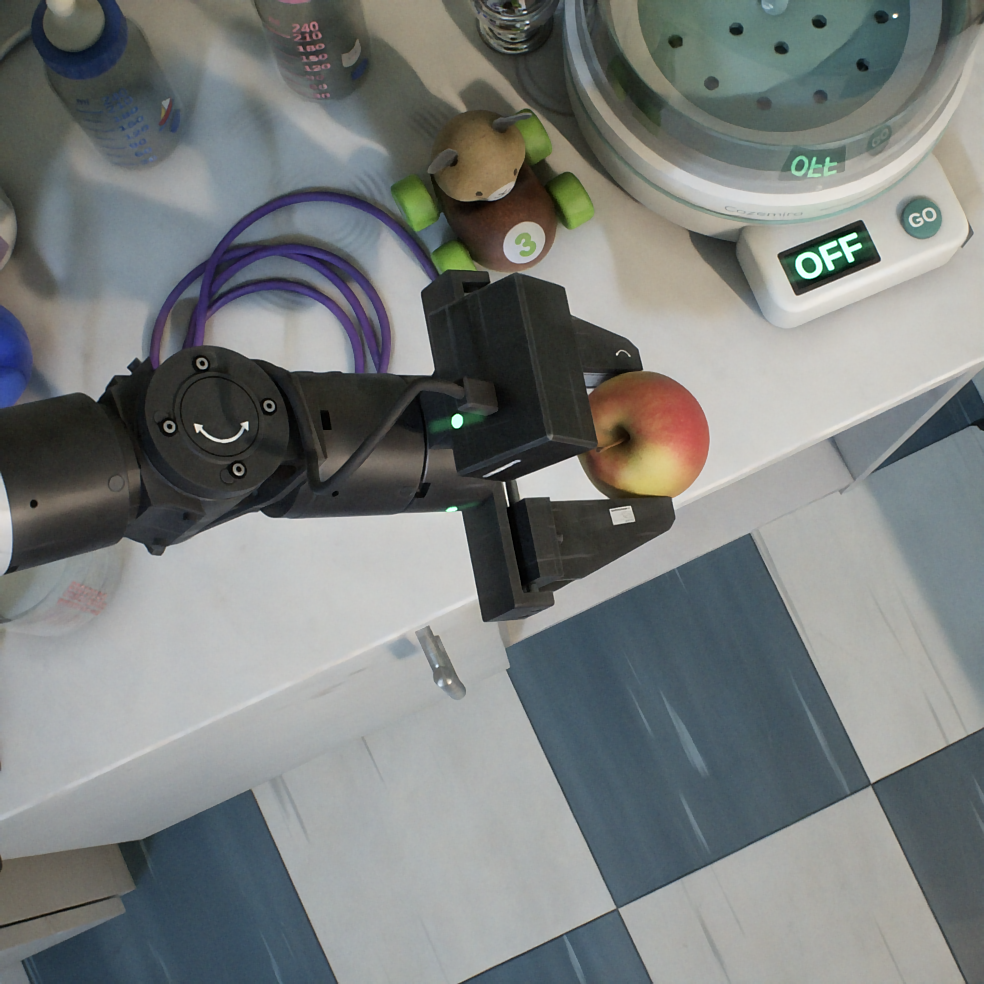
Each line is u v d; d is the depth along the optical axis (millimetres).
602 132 896
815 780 1770
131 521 614
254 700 906
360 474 652
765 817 1764
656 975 1737
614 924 1745
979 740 1778
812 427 931
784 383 935
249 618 913
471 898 1749
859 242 901
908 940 1744
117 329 938
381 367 923
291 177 952
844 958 1741
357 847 1756
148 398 599
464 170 868
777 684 1786
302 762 1668
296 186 951
